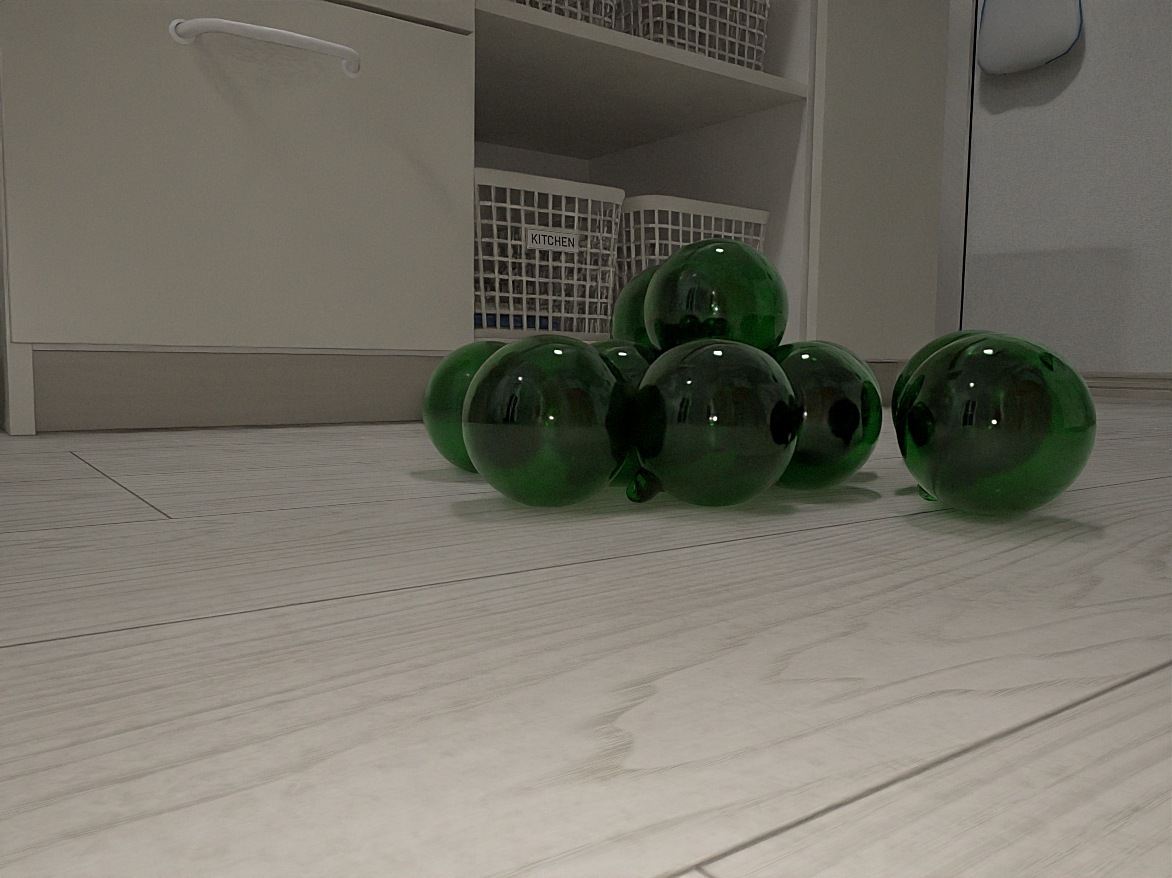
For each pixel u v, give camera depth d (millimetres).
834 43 1251
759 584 277
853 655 210
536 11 996
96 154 743
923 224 1403
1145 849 127
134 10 751
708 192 1421
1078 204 2173
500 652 209
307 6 832
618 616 240
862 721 172
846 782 146
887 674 198
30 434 749
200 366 856
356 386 947
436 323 934
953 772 151
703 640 220
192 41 776
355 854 123
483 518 385
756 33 1255
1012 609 252
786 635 225
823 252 1273
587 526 370
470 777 146
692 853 125
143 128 762
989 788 145
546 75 1174
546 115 1366
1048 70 2217
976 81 2367
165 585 266
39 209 723
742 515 402
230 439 734
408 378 980
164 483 477
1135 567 307
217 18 753
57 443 682
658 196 1167
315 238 854
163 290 781
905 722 171
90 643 212
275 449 660
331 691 183
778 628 231
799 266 1281
